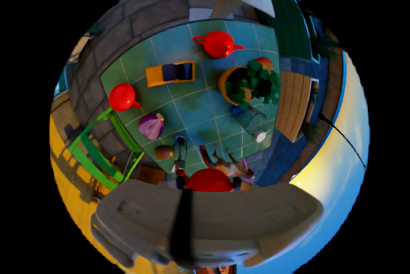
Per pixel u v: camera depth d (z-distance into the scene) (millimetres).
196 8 272
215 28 124
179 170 201
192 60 174
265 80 117
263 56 186
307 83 409
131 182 69
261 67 112
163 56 148
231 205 58
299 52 299
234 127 330
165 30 103
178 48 146
